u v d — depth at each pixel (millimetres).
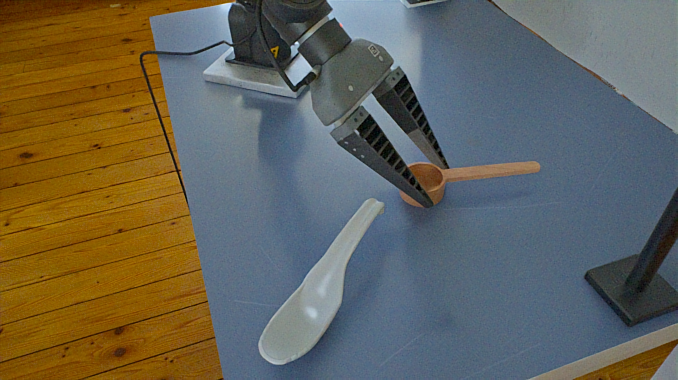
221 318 486
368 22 926
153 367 1233
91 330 1313
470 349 455
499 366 443
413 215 575
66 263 1476
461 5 962
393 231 559
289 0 448
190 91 778
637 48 693
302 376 442
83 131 1939
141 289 1400
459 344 459
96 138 1904
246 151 669
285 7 453
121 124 1964
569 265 518
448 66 806
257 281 516
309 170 637
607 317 474
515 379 434
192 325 1312
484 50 838
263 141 683
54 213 1626
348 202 594
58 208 1641
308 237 557
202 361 1239
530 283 504
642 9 673
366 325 476
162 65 838
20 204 1661
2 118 2018
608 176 610
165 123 1960
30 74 2256
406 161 643
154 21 957
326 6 520
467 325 472
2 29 2585
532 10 868
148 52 867
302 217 579
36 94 2137
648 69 681
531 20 877
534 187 601
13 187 1721
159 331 1303
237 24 776
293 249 545
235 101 755
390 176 542
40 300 1386
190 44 887
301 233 561
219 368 1225
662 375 724
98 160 1810
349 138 515
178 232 1548
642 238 540
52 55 2376
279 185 619
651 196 584
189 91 778
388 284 508
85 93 2132
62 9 2739
